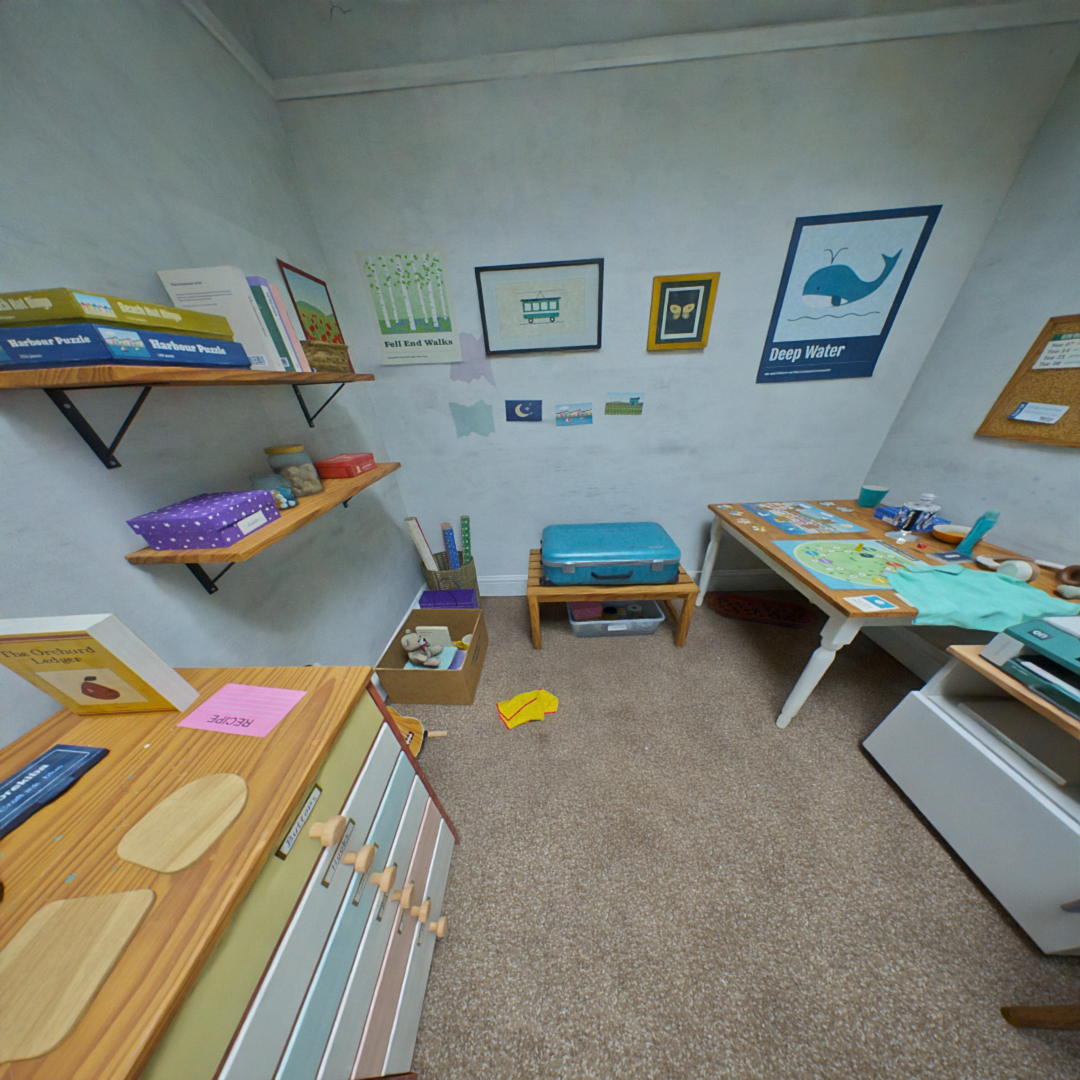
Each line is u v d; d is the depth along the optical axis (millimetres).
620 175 1113
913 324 1316
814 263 1221
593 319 1322
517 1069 665
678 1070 656
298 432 1072
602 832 1004
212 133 835
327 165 1118
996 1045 663
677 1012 715
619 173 1110
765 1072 649
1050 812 714
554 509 1811
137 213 669
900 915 825
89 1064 234
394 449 1650
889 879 883
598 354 1401
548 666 1595
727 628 1771
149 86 702
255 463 909
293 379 758
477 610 1638
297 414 1072
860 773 1114
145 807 380
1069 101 976
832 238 1183
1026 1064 644
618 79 1003
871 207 1139
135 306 488
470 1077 660
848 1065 652
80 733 470
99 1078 229
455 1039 699
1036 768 785
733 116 1037
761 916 835
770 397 1475
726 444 1594
